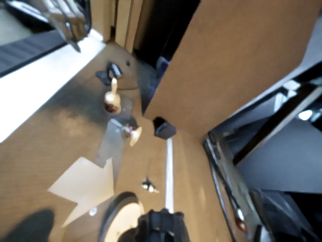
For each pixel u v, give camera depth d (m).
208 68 0.290
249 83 0.376
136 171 0.277
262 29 0.238
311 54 0.337
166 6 0.442
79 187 0.184
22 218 0.133
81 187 0.186
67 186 0.174
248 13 0.208
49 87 0.224
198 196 0.421
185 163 0.466
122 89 0.388
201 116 0.489
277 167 1.000
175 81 0.301
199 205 0.399
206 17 0.199
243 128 1.367
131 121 0.349
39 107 0.196
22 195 0.141
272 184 0.999
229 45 0.251
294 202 1.385
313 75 0.800
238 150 1.350
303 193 1.317
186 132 0.595
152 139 0.383
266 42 0.265
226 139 1.536
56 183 0.167
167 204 0.289
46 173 0.165
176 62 0.257
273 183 0.995
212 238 0.366
